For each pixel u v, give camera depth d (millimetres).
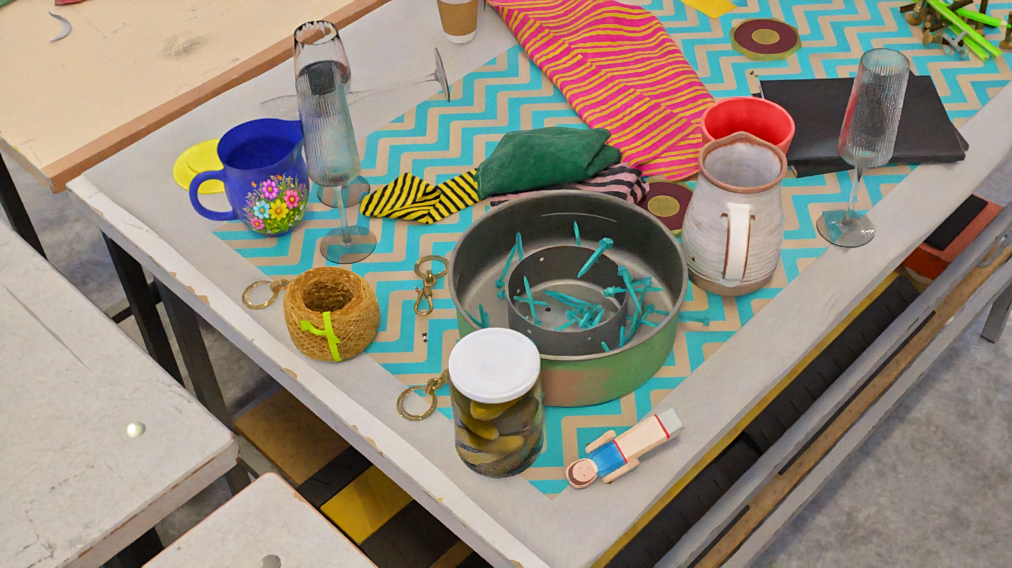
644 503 1109
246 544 1118
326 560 1102
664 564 1438
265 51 1714
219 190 1456
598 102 1552
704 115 1376
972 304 2024
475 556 1672
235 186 1326
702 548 1469
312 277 1248
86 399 1254
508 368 1058
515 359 1066
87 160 1554
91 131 1592
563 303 1296
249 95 1595
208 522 1137
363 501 1706
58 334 1324
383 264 1354
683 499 1688
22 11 1819
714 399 1195
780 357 1232
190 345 1716
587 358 1126
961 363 2220
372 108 1572
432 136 1521
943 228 2000
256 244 1386
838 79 1546
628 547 1635
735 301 1291
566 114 1544
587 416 1185
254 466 1835
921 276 2029
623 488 1122
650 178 1445
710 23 1685
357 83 1614
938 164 1445
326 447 1834
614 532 1088
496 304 1300
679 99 1546
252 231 1403
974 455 2068
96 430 1223
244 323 1298
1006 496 2005
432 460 1154
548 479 1132
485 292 1314
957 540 1948
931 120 1477
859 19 1678
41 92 1662
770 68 1601
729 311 1281
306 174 1361
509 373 1054
